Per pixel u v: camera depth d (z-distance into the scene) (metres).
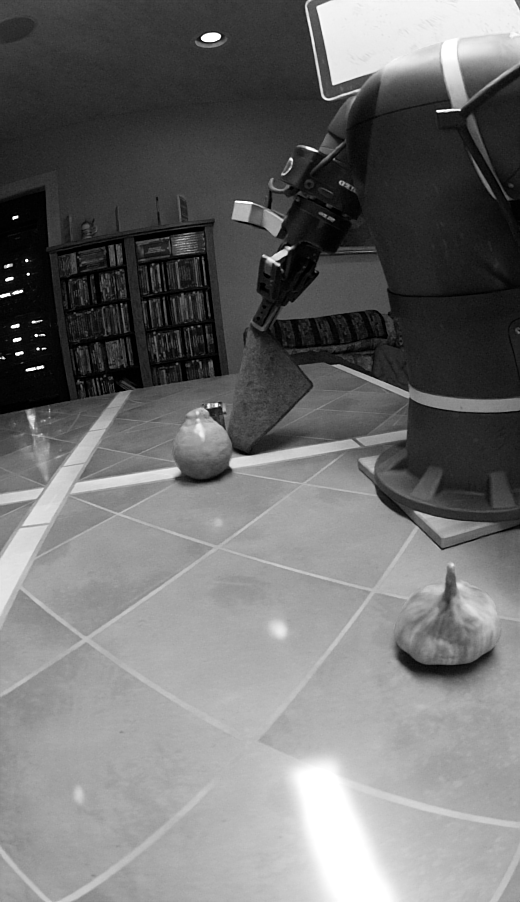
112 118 2.119
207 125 2.261
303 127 2.372
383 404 0.766
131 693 0.218
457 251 0.306
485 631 0.198
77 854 0.111
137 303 2.319
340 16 0.310
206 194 2.401
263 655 0.245
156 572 0.341
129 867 0.110
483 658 0.214
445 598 0.208
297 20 1.335
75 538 0.404
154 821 0.137
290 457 0.564
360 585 0.301
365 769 0.161
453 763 0.153
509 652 0.213
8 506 0.492
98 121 2.105
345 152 0.416
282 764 0.169
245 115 2.283
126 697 0.214
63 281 2.201
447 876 0.095
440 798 0.136
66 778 0.155
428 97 0.209
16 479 0.587
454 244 0.302
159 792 0.154
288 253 0.478
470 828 0.116
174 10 1.139
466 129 0.204
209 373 2.530
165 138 2.237
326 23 0.324
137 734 0.189
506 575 0.282
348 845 0.122
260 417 0.571
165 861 0.116
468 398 0.346
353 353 2.520
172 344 2.440
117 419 0.877
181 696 0.216
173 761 0.173
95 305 2.274
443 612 0.205
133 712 0.204
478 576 0.288
